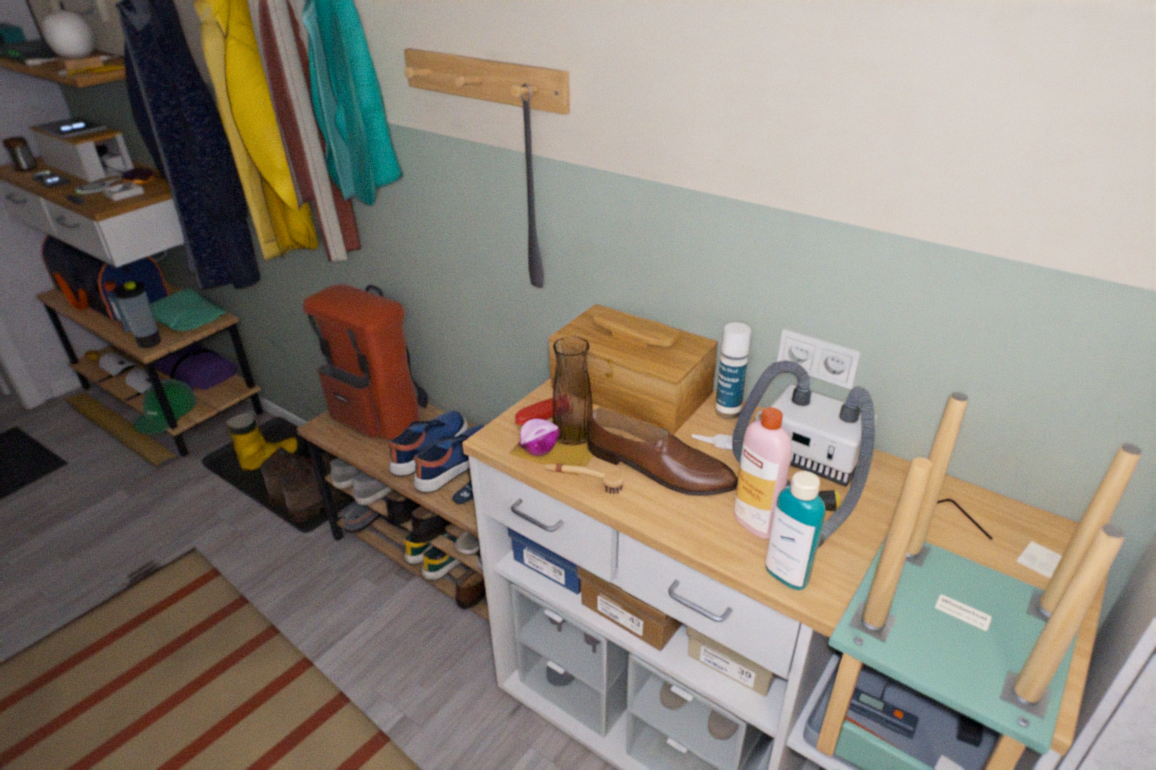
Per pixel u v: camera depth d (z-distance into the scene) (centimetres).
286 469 255.3
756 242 139.7
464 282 195.9
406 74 161.9
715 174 138.2
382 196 199.7
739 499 125.8
